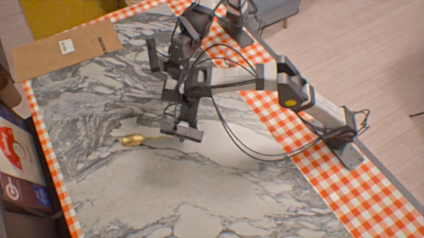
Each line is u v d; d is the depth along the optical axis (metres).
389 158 1.864
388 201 0.880
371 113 2.034
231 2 1.063
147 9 1.349
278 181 0.922
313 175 0.928
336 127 0.851
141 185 0.929
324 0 2.636
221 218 0.871
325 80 2.189
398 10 2.541
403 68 2.222
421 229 0.838
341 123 0.834
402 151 1.885
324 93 2.130
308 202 0.886
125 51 1.221
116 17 1.329
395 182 0.912
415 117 2.007
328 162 0.948
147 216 0.880
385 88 2.135
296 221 0.859
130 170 0.956
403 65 2.236
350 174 0.926
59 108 1.088
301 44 2.378
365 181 0.913
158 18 1.316
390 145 1.909
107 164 0.969
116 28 1.292
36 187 1.288
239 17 1.110
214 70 0.783
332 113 0.814
